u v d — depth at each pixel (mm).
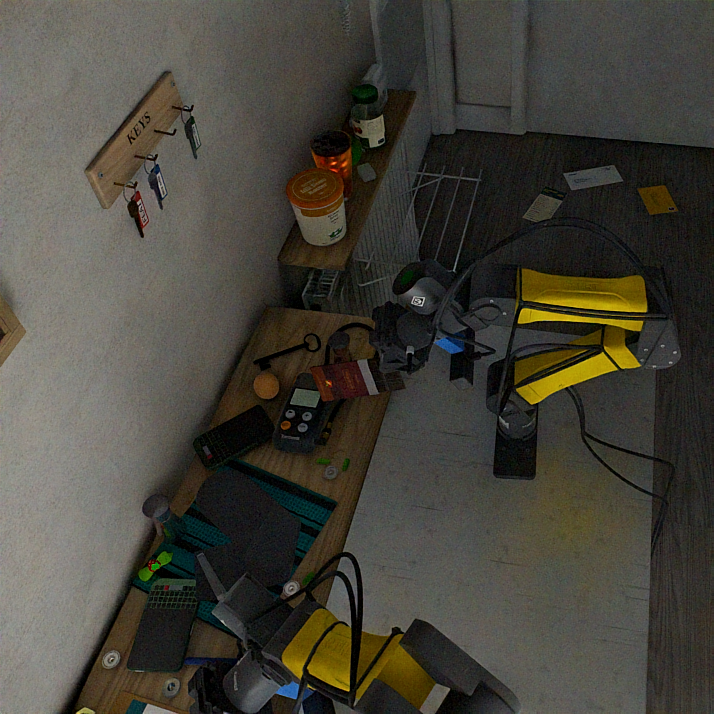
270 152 1569
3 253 885
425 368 1440
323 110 1836
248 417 1393
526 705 1053
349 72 1988
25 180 906
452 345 1184
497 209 3055
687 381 2487
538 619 1130
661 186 3137
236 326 1505
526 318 1093
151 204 1169
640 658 1093
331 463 1343
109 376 1113
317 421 1357
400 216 2277
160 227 1201
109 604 1180
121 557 1198
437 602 1148
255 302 1579
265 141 1539
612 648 1102
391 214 2181
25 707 1013
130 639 1148
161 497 1214
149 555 1235
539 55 3115
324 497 1297
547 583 1166
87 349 1056
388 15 2542
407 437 1340
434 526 1229
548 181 3168
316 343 1523
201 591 1176
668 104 3179
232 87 1379
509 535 1218
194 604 1166
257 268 1570
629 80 3129
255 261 1557
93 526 1116
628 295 1078
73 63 964
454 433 1344
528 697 1060
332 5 1816
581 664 1088
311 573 1203
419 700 709
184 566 1219
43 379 976
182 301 1292
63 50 944
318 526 1262
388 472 1295
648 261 2853
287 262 1661
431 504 1255
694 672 1900
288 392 1445
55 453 1015
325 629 803
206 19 1265
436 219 3020
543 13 2983
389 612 1139
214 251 1382
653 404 1380
